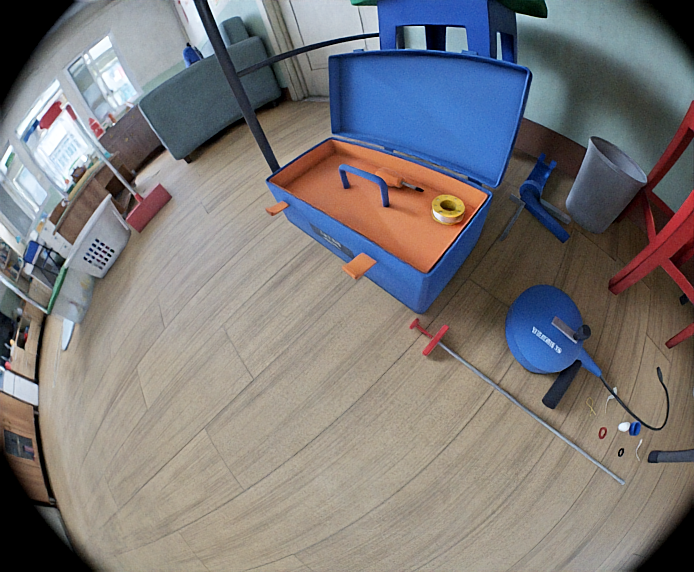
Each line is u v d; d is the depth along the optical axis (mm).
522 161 533
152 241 689
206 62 683
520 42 279
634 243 329
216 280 491
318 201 414
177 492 230
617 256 330
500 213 446
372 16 499
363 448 278
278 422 313
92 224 526
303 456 280
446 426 275
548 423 234
